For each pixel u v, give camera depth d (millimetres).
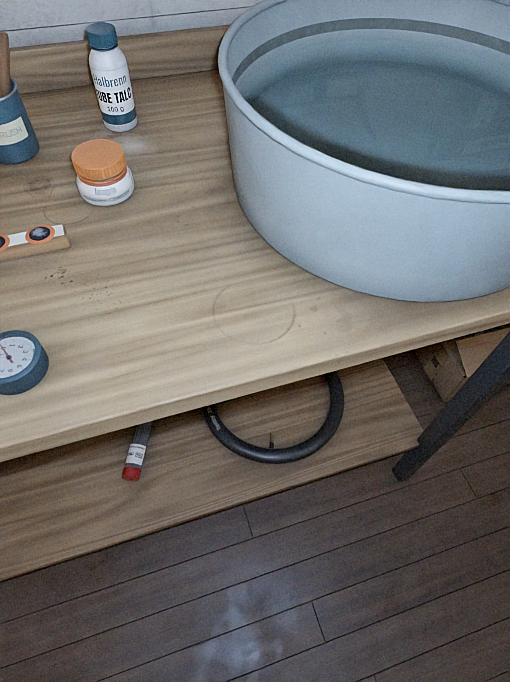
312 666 1029
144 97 714
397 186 362
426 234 399
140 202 573
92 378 430
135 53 713
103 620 1067
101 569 1128
